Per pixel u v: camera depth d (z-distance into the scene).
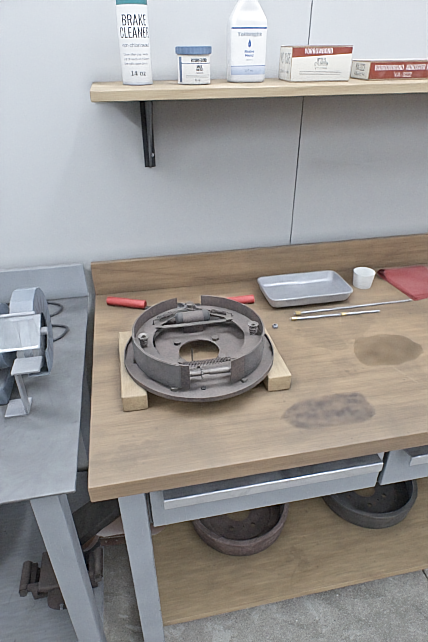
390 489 1.553
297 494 0.946
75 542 0.907
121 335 1.064
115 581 1.498
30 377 0.993
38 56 1.010
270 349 1.007
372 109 1.219
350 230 1.400
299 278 1.342
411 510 1.492
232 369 0.877
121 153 1.151
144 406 0.900
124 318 1.202
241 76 0.982
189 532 1.431
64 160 1.133
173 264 1.311
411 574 1.511
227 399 0.928
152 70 1.069
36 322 0.863
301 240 1.384
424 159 1.325
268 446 0.819
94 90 0.864
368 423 0.867
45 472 0.773
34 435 0.846
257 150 1.215
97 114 1.094
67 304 1.269
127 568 1.535
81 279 1.279
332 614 1.408
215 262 1.334
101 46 1.024
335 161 1.274
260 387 0.959
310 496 0.959
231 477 0.803
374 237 1.416
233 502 0.917
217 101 1.132
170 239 1.298
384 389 0.951
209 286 1.356
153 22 1.020
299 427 0.858
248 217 1.311
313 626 1.379
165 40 1.042
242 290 1.333
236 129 1.176
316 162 1.265
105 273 1.283
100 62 1.040
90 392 1.437
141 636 1.359
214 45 1.067
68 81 1.047
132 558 0.939
